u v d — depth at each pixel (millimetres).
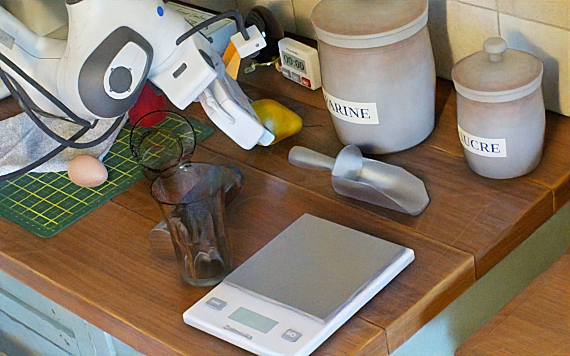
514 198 1570
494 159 1590
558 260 1430
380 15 1613
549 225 1599
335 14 1635
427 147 1697
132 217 1665
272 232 1589
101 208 1694
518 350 1310
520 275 1582
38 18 2078
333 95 1675
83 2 1540
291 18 2012
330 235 1524
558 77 1681
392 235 1546
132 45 1551
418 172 1651
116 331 1512
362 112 1659
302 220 1558
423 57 1650
